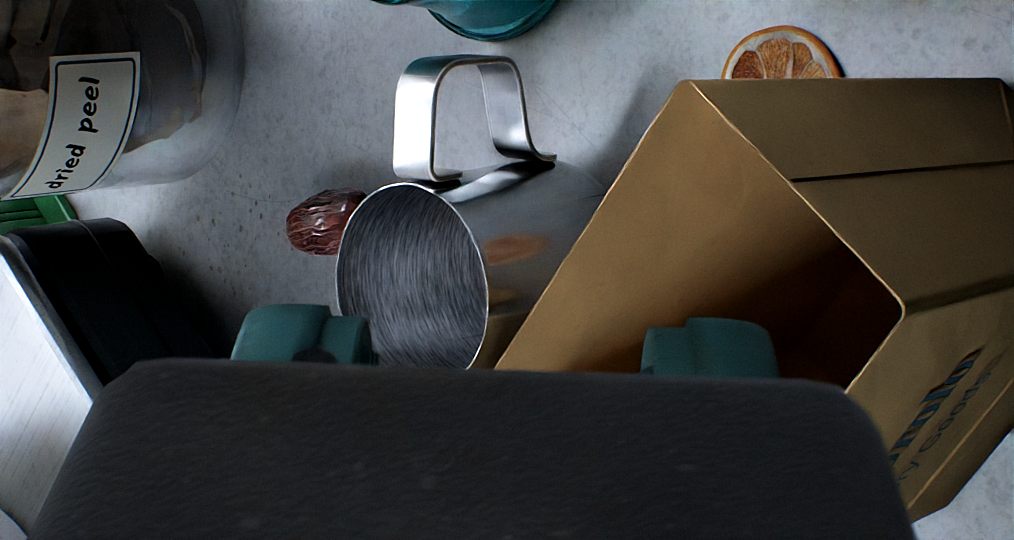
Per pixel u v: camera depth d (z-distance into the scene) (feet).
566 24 2.436
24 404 2.760
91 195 3.114
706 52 2.302
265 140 2.825
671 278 1.922
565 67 2.445
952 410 1.822
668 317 1.982
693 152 1.762
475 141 2.557
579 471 0.236
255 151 2.842
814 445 0.243
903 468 1.885
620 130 2.398
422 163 2.251
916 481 1.960
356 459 0.237
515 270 2.235
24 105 2.705
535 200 2.307
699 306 2.009
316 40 2.734
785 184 1.927
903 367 1.635
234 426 0.244
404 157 2.269
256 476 0.232
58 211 3.145
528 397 0.254
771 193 1.922
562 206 2.325
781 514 0.227
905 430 1.787
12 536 2.728
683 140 1.735
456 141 2.579
